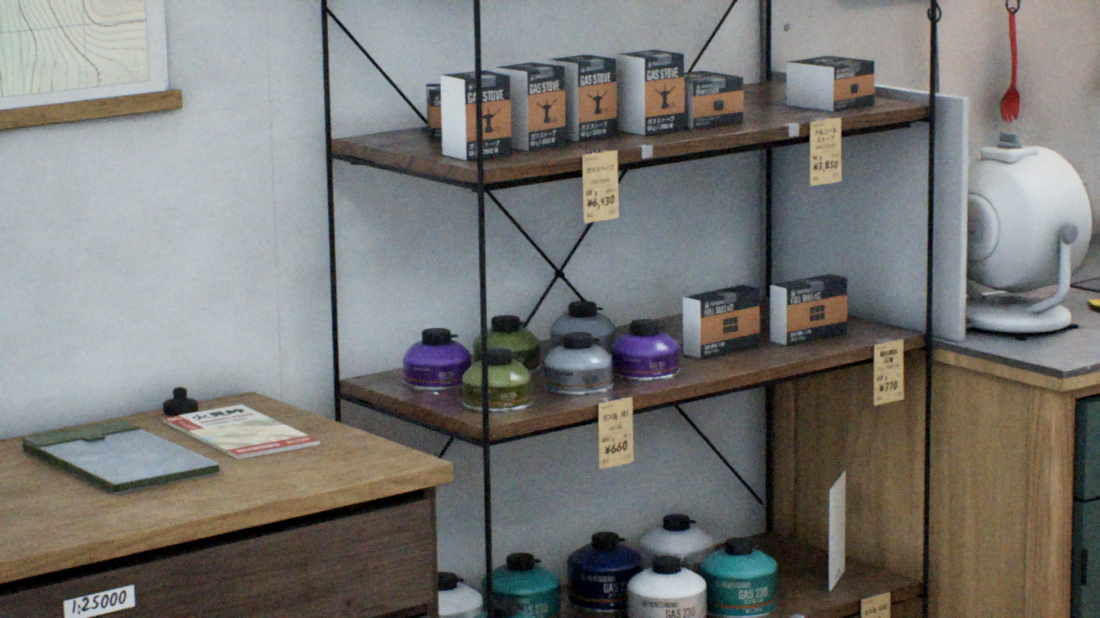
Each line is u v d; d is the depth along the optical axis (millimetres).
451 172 3423
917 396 3974
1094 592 3850
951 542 3963
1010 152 3886
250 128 3594
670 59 3610
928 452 3926
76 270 3475
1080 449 3798
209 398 3624
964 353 3863
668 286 4072
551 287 3909
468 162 3433
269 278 3650
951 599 3980
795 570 4036
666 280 4068
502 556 3967
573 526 4038
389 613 3314
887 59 4249
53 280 3457
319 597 3224
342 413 3757
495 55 3813
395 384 3667
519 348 3695
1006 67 4410
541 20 3850
